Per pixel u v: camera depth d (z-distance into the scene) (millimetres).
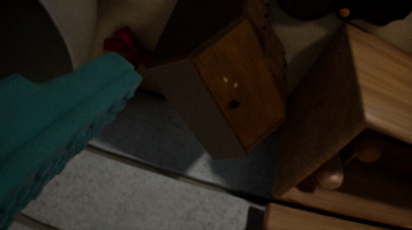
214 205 333
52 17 165
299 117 307
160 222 305
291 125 321
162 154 350
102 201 299
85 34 204
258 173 371
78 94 51
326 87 266
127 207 304
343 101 229
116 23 314
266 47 240
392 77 236
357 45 245
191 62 191
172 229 305
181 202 324
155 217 307
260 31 218
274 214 306
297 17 267
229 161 369
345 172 347
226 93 223
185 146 364
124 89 65
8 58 281
